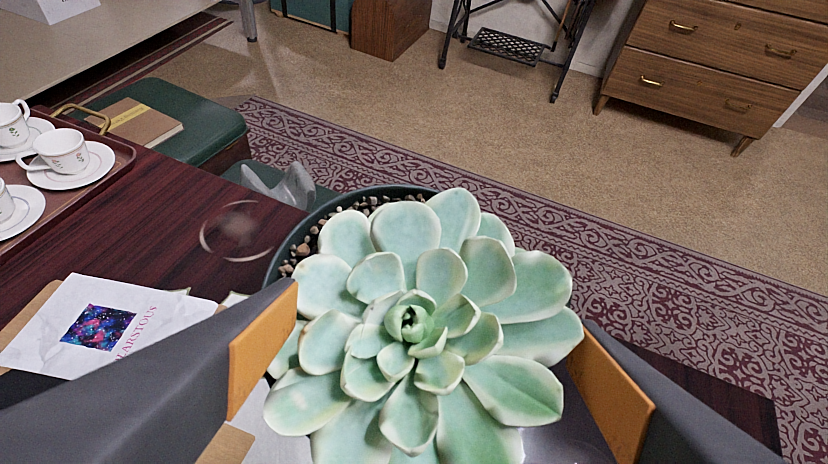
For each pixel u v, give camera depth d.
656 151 1.936
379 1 2.032
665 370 0.559
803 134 2.152
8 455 0.050
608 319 1.319
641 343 1.276
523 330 0.124
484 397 0.115
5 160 0.657
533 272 0.124
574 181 1.742
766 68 1.673
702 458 0.069
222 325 0.089
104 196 0.654
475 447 0.109
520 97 2.122
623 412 0.091
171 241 0.613
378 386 0.114
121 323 0.520
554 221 1.572
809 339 1.347
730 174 1.877
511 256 0.134
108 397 0.062
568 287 0.116
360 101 1.960
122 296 0.545
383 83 2.079
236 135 1.110
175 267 0.586
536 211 1.597
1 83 1.395
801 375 1.261
